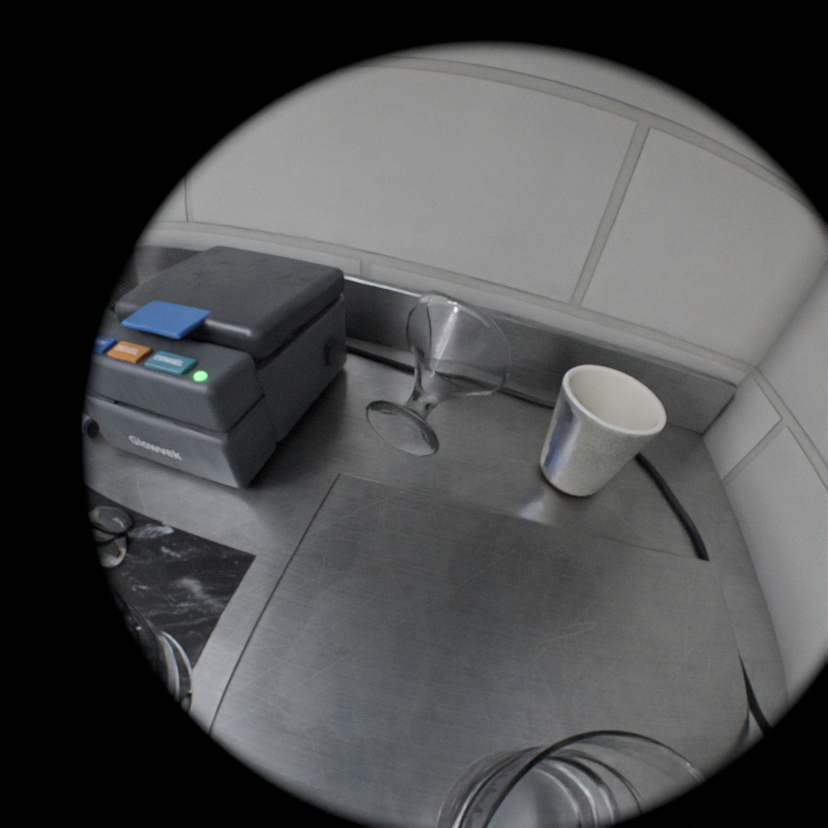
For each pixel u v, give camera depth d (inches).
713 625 9.17
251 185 13.56
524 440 14.83
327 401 13.91
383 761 5.77
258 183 13.49
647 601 9.35
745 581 12.01
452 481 12.45
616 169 11.84
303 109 11.31
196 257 11.25
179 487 9.84
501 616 8.29
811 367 12.75
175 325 8.21
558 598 8.91
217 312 9.02
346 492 9.76
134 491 9.30
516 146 11.81
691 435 18.00
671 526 13.19
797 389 13.32
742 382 16.96
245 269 11.15
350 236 14.86
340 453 12.24
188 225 14.98
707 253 13.25
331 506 9.34
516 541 9.85
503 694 7.08
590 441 10.71
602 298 15.30
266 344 9.33
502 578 8.98
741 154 10.51
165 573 8.04
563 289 15.29
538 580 9.15
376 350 17.14
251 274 10.96
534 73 10.01
